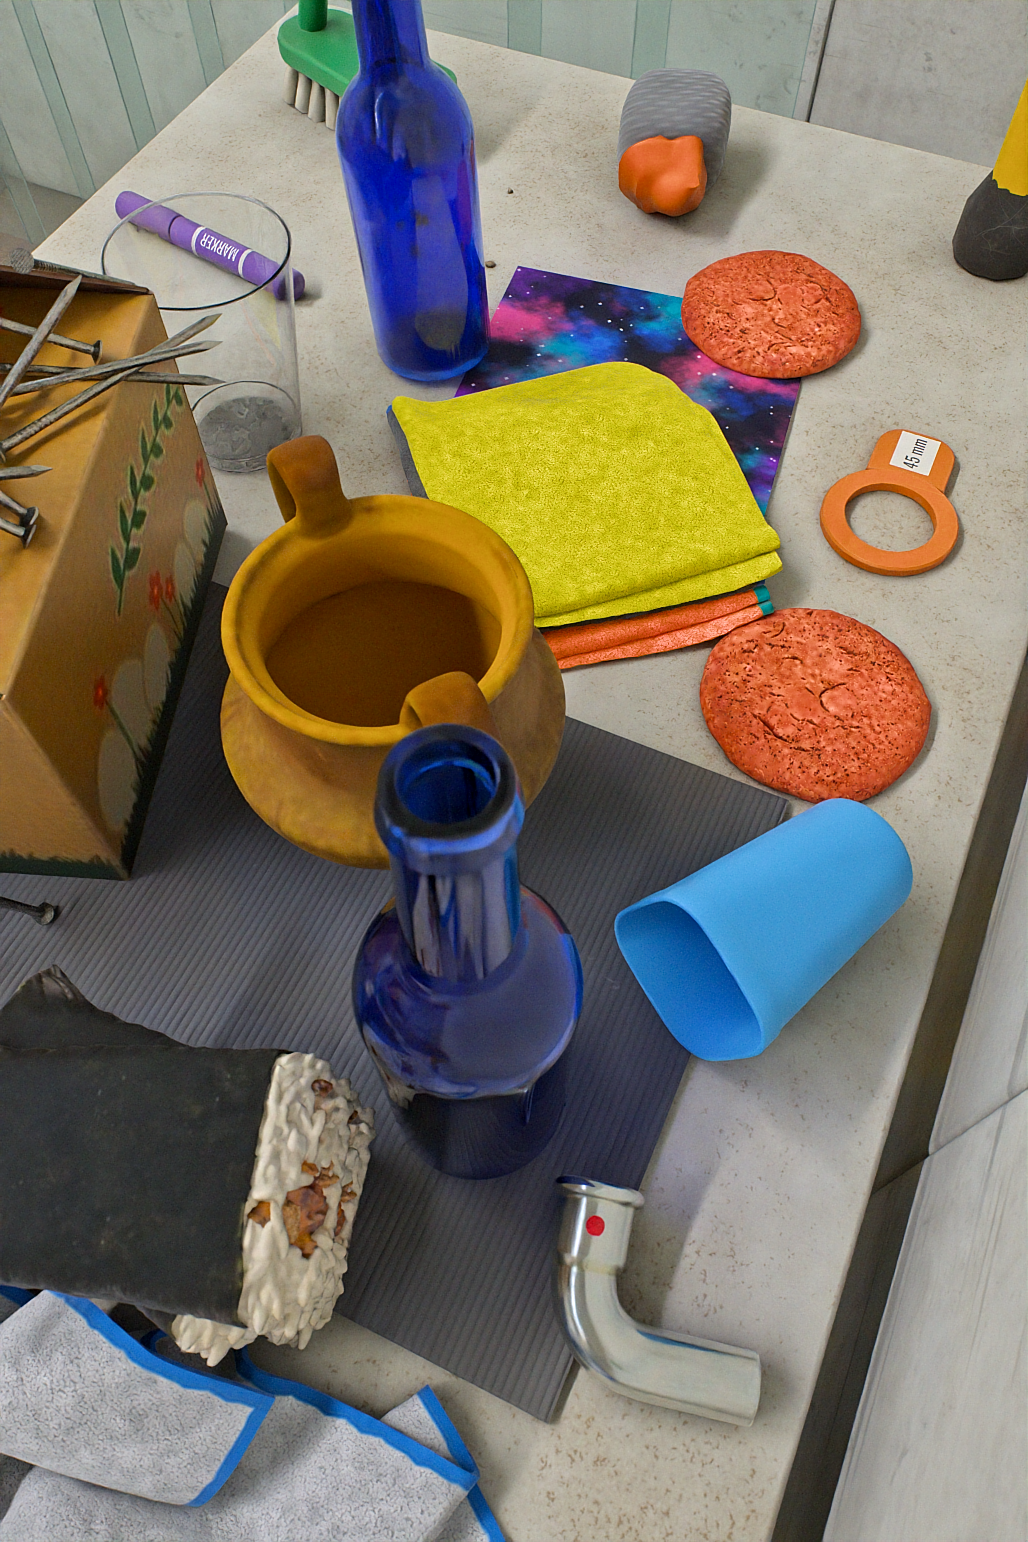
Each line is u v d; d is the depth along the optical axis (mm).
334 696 462
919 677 517
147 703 467
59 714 387
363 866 395
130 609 443
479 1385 371
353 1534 336
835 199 697
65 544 383
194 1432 335
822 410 604
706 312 625
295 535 389
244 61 777
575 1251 367
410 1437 356
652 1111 415
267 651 401
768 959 382
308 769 378
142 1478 334
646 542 528
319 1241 310
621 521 535
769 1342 380
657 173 660
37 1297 358
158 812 478
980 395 610
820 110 1316
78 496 392
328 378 618
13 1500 345
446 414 580
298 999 437
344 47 705
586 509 538
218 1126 309
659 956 434
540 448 555
